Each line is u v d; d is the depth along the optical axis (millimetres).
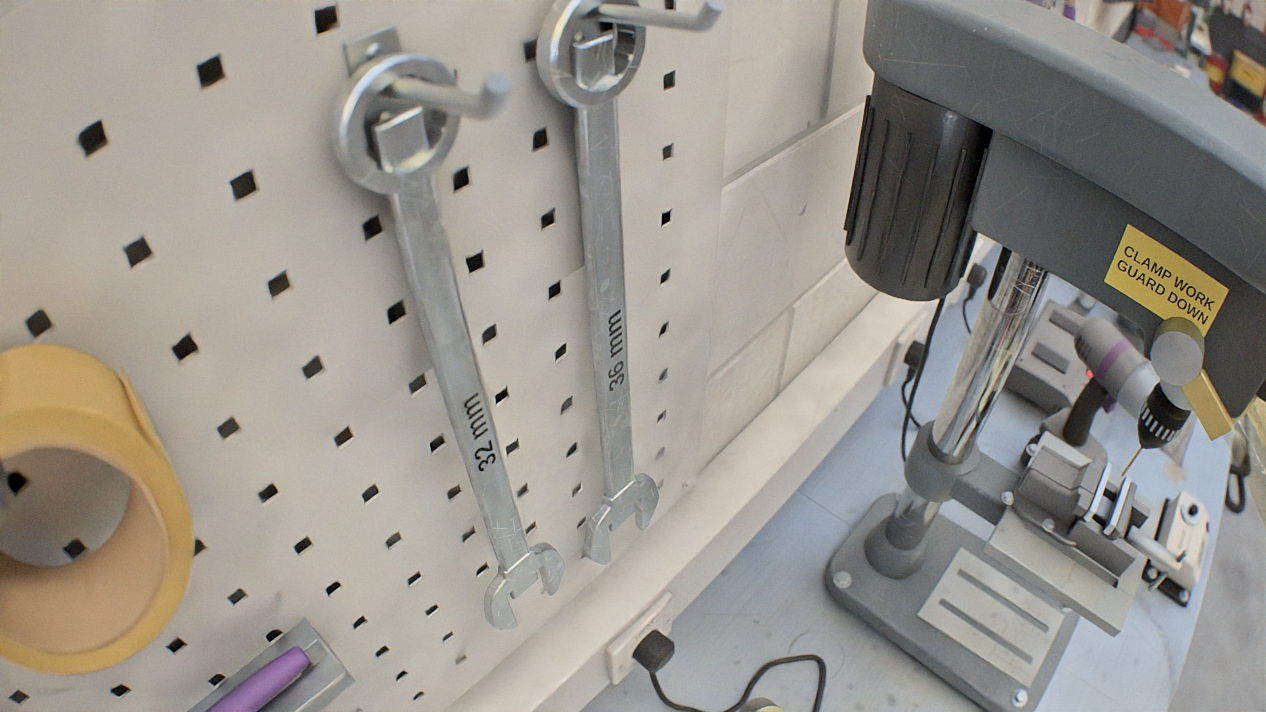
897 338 872
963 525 865
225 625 301
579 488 565
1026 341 1030
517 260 346
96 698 243
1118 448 936
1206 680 1396
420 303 291
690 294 494
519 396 403
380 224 297
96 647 169
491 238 325
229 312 235
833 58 525
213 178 204
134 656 257
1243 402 357
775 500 786
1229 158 278
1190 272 355
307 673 324
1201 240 319
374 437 329
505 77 189
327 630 367
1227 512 1792
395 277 293
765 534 873
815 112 546
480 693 565
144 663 264
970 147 451
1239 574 1616
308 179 236
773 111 496
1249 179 272
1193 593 742
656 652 631
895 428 983
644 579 644
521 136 306
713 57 378
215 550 278
